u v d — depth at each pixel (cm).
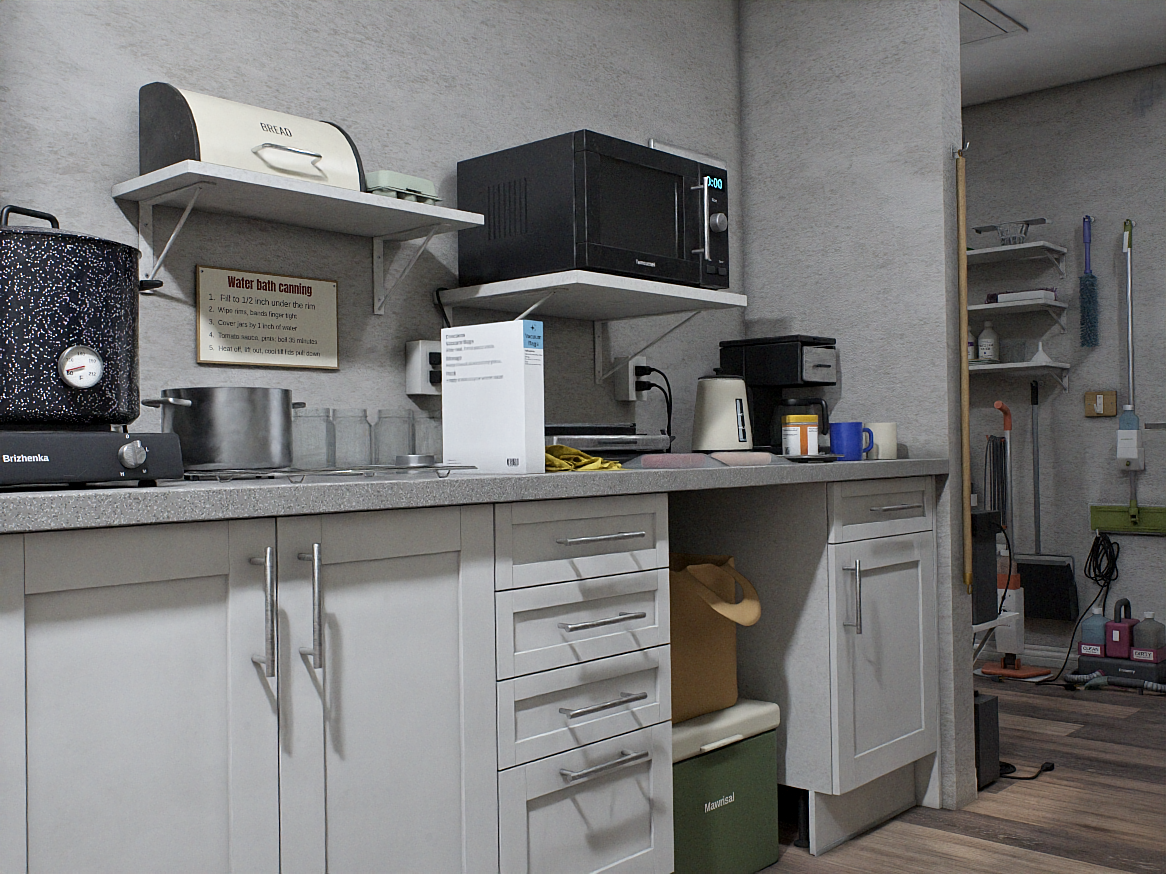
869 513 278.5
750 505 279.8
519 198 242.5
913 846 273.3
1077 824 287.0
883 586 282.8
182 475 155.0
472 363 202.2
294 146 203.6
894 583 287.0
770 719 262.7
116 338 152.4
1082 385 480.1
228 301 216.3
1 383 142.7
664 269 248.2
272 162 199.0
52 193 193.4
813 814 268.0
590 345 292.5
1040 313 491.8
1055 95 487.6
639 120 309.1
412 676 173.8
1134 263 466.5
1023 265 496.6
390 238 241.5
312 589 155.8
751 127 342.0
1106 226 473.8
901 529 288.8
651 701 215.6
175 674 145.7
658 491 211.0
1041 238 491.5
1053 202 488.1
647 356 309.4
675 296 248.8
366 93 242.2
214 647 149.7
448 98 259.0
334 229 232.8
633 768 211.3
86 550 136.9
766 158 338.5
